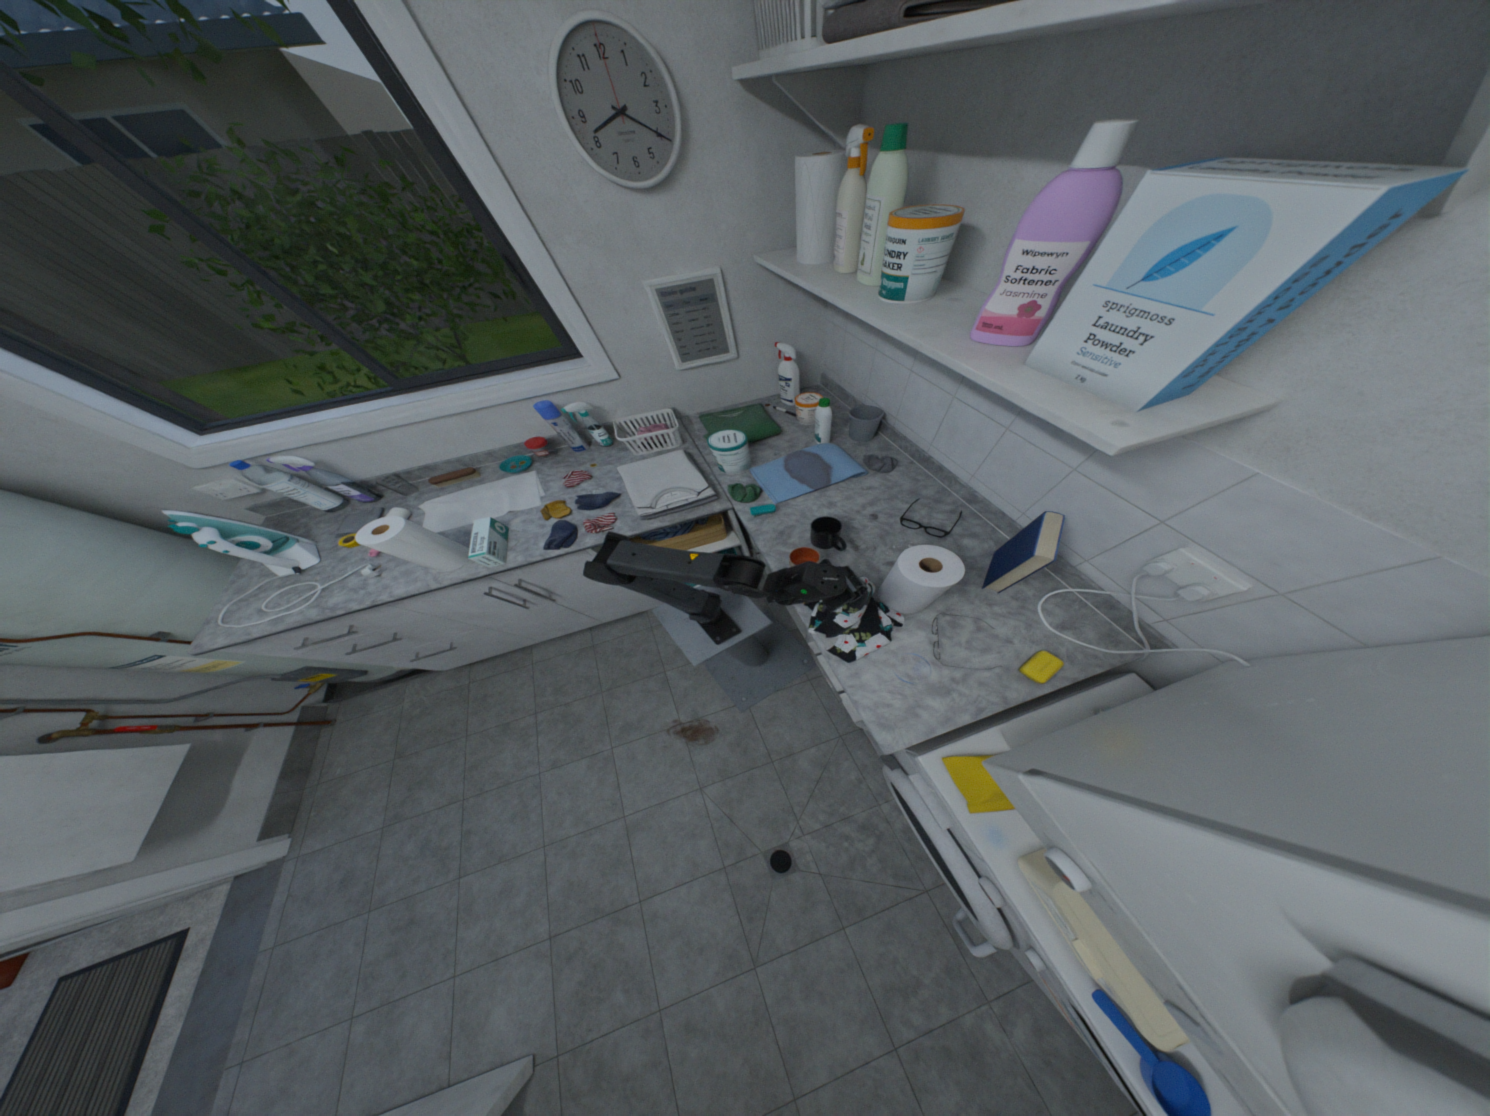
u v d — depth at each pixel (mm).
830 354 1384
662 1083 968
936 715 724
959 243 731
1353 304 382
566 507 1173
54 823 908
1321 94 346
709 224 952
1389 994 172
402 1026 1063
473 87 666
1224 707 441
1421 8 295
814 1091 942
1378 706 326
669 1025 1027
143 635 1011
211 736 1322
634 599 1585
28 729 1023
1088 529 772
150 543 1031
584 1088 972
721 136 819
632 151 776
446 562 1017
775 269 953
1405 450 395
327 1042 1054
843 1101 930
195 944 1206
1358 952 193
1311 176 290
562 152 767
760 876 1208
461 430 1237
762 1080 959
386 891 1255
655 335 1160
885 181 641
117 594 951
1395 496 415
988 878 652
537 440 1286
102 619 942
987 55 553
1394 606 451
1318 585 502
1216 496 556
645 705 1578
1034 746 542
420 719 1612
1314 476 461
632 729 1521
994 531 997
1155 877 317
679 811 1334
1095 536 765
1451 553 400
